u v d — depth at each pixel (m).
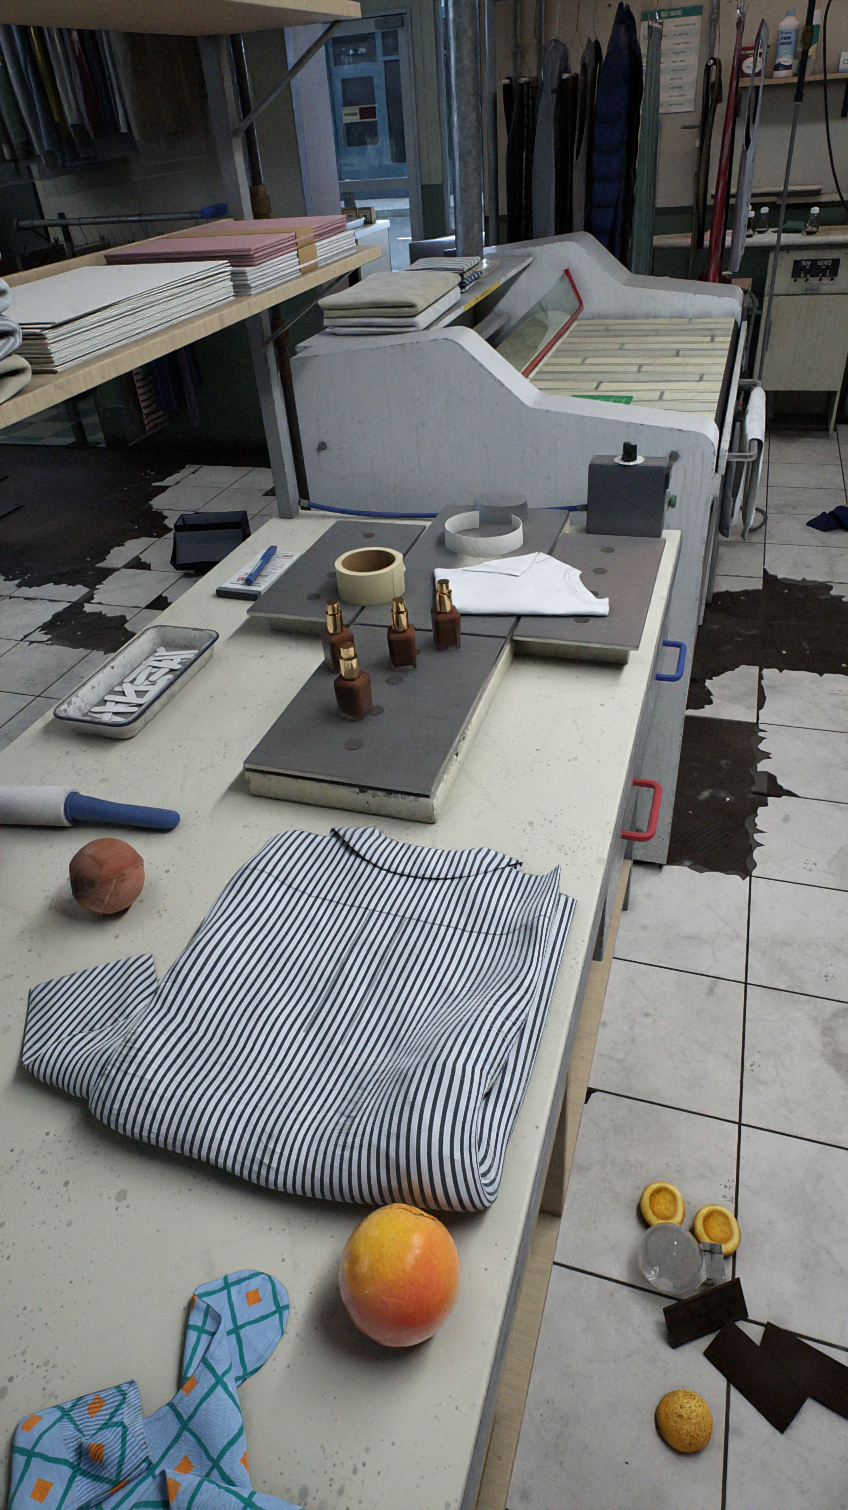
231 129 1.381
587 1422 1.272
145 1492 0.511
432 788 0.948
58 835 1.005
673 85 4.337
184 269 1.035
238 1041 0.728
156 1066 0.691
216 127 1.383
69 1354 0.576
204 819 1.009
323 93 4.331
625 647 1.160
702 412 1.783
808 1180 1.528
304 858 0.908
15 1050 0.771
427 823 0.976
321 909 0.859
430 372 1.632
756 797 2.358
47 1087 0.739
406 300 1.747
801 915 2.009
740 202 2.544
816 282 4.200
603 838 0.936
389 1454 0.521
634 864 2.179
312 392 1.725
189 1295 0.599
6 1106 0.727
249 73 4.006
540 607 1.236
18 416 0.759
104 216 4.268
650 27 2.418
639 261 2.751
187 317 0.999
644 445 1.589
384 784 0.959
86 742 1.155
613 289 2.551
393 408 1.693
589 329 2.478
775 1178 1.534
